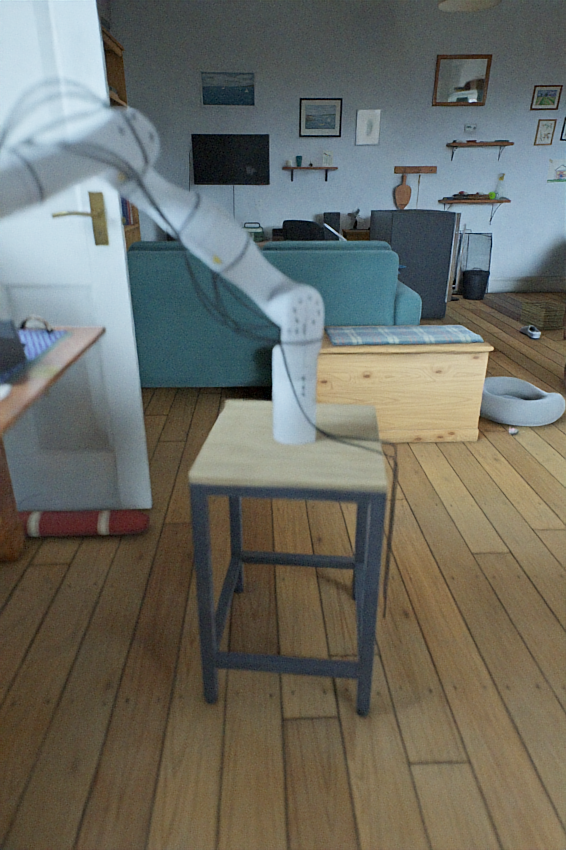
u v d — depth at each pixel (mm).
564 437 2665
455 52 5234
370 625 1177
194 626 1534
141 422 1935
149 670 1399
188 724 1262
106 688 1350
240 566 1616
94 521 1892
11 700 1323
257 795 1119
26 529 1881
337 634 1507
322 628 1527
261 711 1291
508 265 5998
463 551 1845
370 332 2593
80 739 1231
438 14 5118
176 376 2896
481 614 1579
